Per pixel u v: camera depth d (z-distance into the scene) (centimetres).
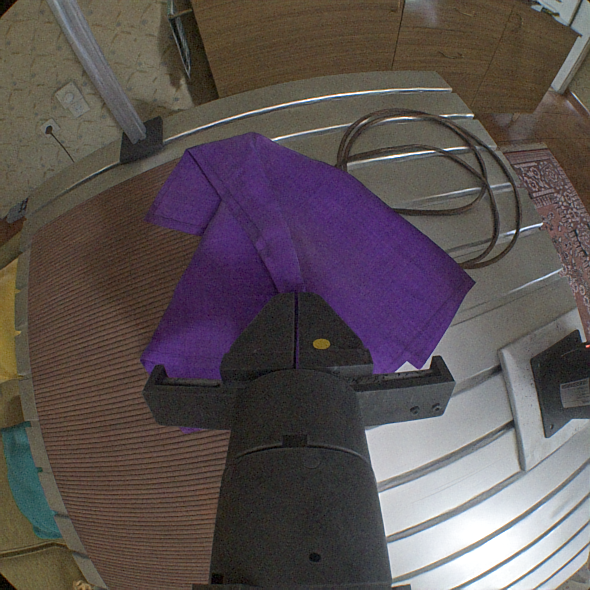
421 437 23.2
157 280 27.4
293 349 15.7
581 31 76.9
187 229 28.6
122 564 19.0
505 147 126.1
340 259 26.5
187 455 23.1
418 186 29.6
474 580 17.9
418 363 24.8
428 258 26.1
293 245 23.5
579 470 20.3
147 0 57.3
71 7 10.6
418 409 13.3
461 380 24.3
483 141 31.6
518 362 23.4
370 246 27.3
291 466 8.1
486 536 20.2
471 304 26.1
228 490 8.1
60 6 9.7
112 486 21.9
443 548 19.7
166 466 22.7
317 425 9.6
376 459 22.9
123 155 31.3
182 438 23.5
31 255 29.3
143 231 29.0
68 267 28.4
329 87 34.4
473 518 20.4
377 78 35.0
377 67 81.5
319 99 34.0
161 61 87.9
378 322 24.7
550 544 17.4
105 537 20.0
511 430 22.6
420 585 18.4
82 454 22.8
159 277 27.5
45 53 52.3
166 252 28.2
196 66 97.9
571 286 104.0
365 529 6.7
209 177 28.8
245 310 24.9
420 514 21.1
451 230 28.2
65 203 31.4
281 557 5.5
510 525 19.7
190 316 25.6
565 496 19.3
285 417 9.9
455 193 29.6
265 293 24.3
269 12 53.5
